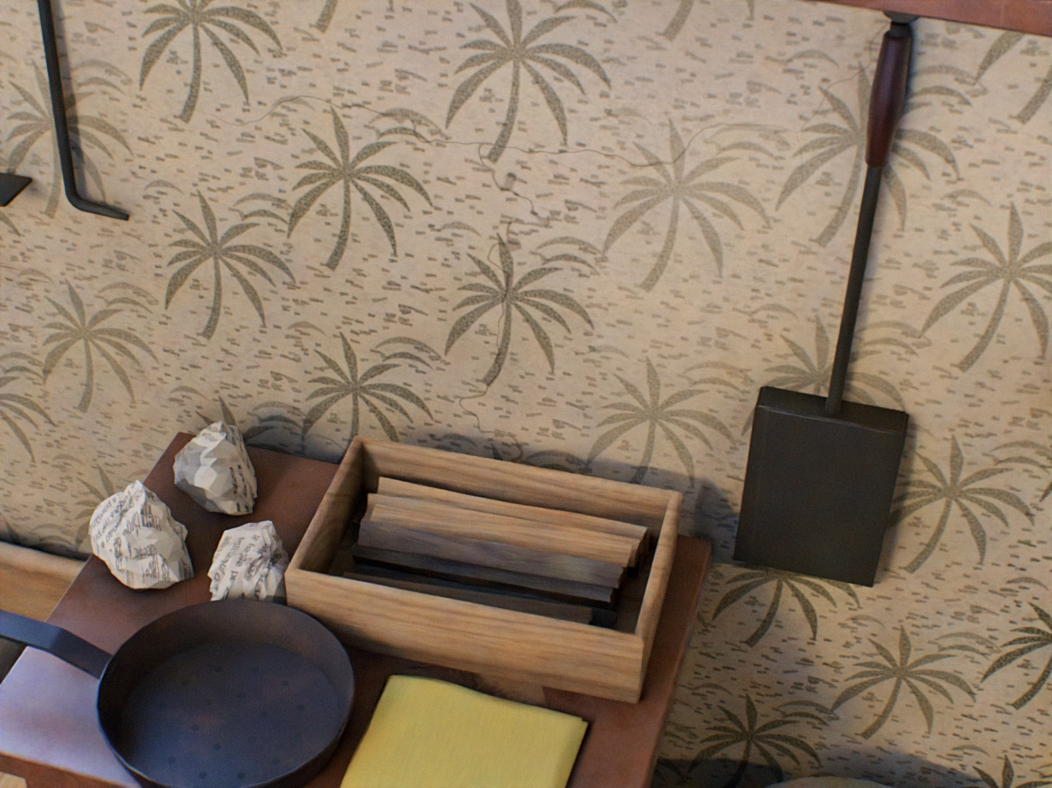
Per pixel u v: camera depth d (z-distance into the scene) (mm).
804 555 1326
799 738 1495
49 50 1250
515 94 1184
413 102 1211
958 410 1239
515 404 1354
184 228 1340
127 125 1294
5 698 1186
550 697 1204
